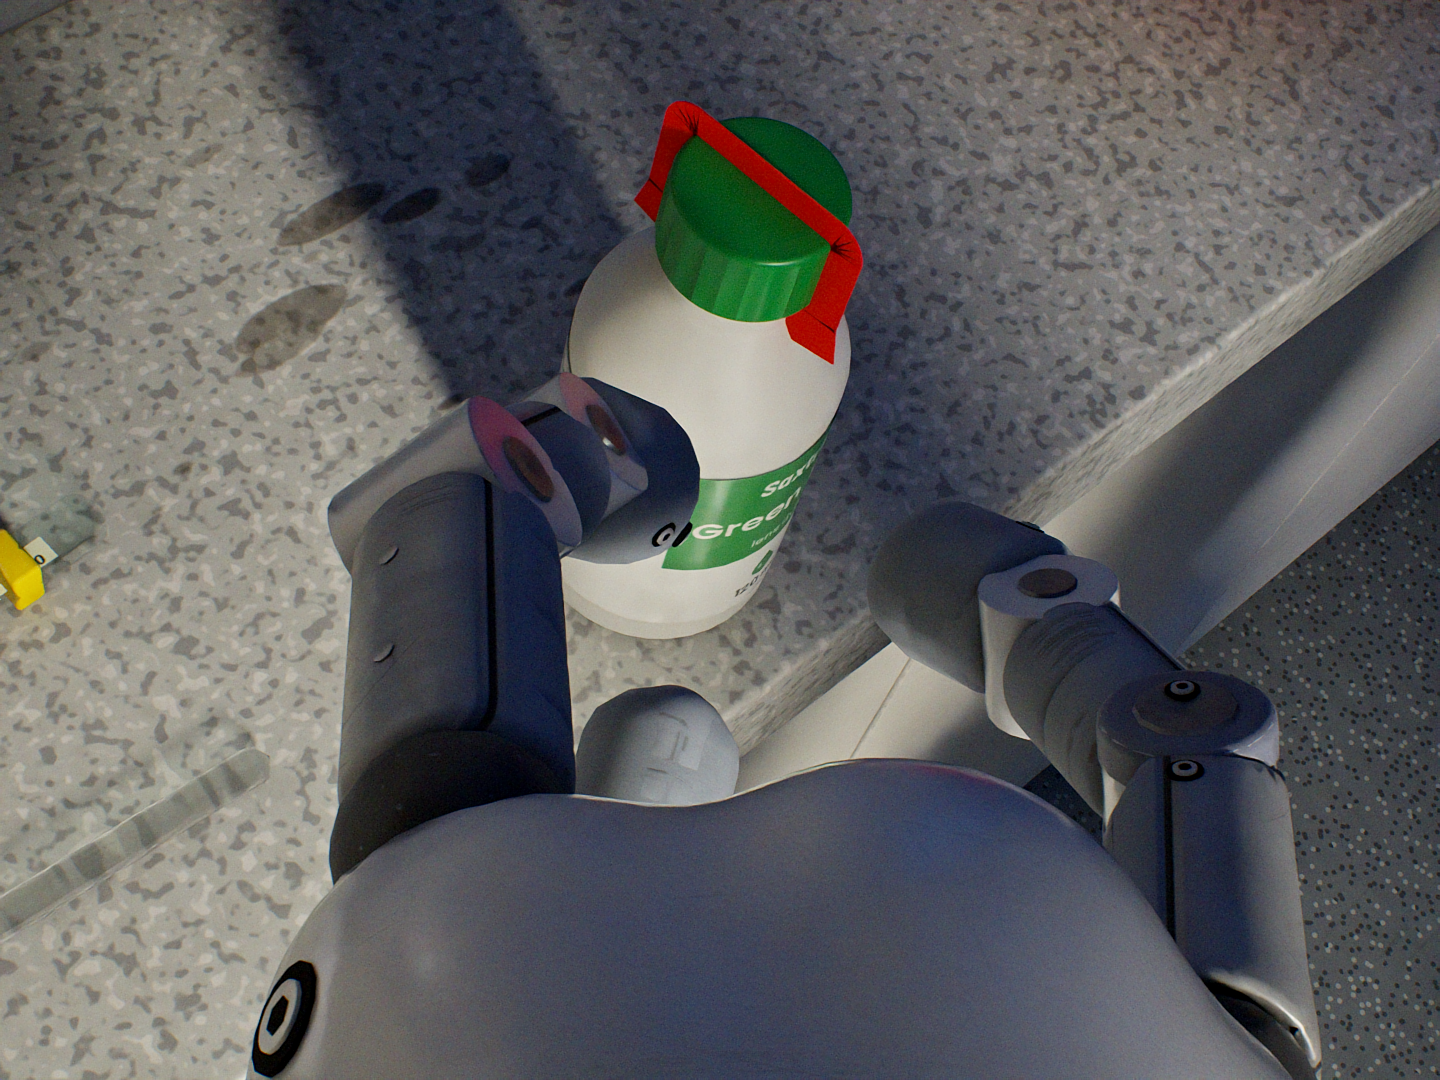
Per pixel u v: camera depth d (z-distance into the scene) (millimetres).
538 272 464
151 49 473
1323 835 1457
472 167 473
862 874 153
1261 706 228
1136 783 219
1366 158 520
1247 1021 185
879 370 467
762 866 155
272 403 438
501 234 466
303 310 449
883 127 499
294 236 457
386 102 477
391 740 178
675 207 339
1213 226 502
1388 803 1477
